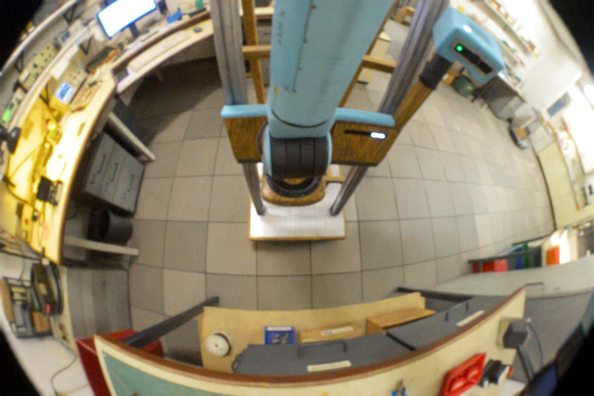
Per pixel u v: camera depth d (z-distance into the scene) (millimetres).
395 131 452
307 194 459
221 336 727
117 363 179
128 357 195
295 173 355
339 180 852
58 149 472
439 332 330
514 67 1290
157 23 861
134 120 1105
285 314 824
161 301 981
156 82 1587
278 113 234
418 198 1344
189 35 860
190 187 1241
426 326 394
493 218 1364
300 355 347
